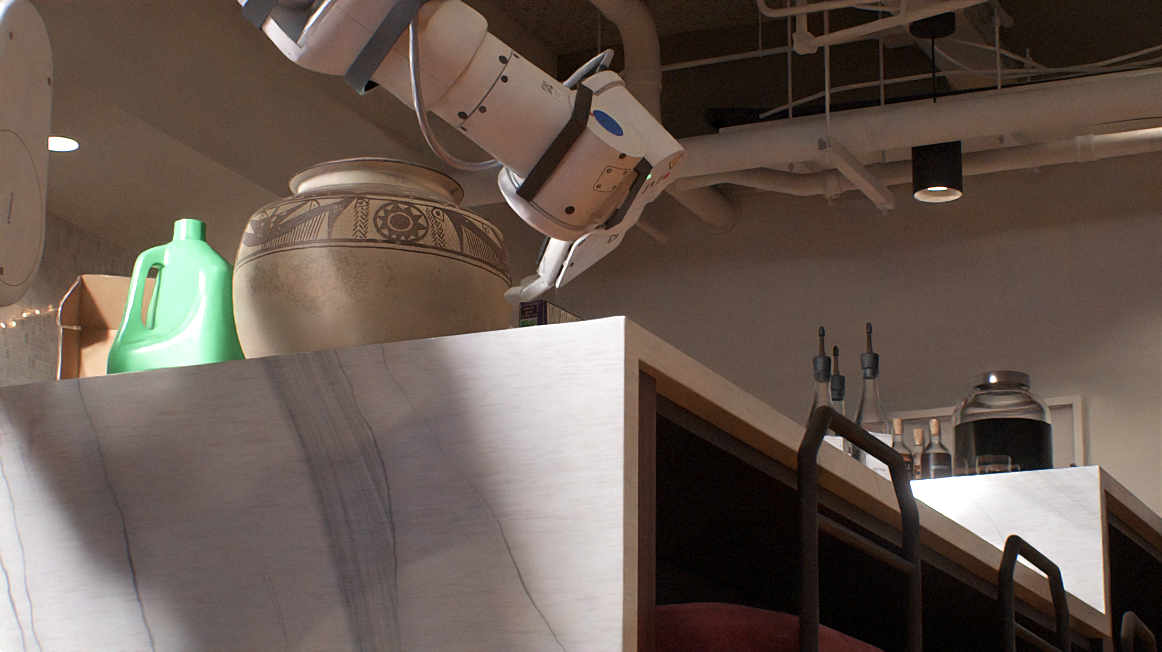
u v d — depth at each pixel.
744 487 2.516
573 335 2.109
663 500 2.581
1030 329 7.855
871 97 8.267
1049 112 6.909
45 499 2.292
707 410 2.287
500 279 2.486
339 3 1.910
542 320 2.305
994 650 3.609
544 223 1.981
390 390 2.169
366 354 2.188
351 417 2.178
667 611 2.146
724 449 2.355
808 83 8.375
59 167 6.733
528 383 2.115
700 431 2.304
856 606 3.230
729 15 8.447
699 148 7.320
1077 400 7.683
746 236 8.342
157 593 2.216
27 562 2.283
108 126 6.420
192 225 2.703
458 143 8.023
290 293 2.412
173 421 2.254
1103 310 7.771
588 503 2.064
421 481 2.134
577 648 2.036
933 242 8.062
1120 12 7.979
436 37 1.921
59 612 2.254
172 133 6.500
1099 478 3.655
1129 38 7.945
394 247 2.405
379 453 2.158
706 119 8.058
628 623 2.034
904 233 8.112
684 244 8.430
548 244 2.167
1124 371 7.695
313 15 1.959
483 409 2.126
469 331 2.442
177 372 2.266
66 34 6.108
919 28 7.349
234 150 6.773
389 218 2.416
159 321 2.664
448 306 2.421
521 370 2.121
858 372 8.058
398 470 2.146
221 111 6.732
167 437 2.253
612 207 2.043
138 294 2.662
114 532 2.251
